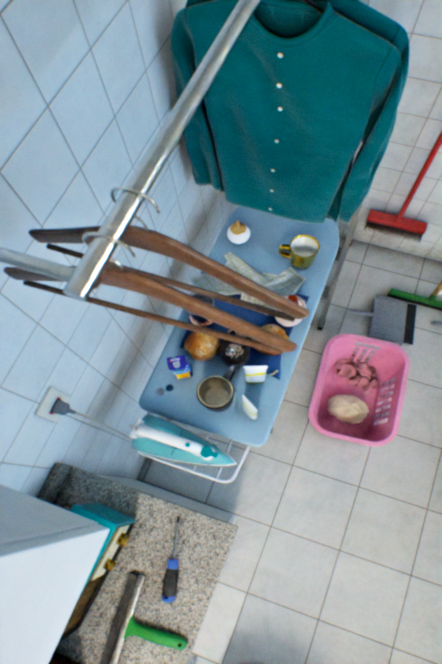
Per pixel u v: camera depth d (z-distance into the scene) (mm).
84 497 1215
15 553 389
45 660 577
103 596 1123
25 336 872
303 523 1963
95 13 734
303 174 1147
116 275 543
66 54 705
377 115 929
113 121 895
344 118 939
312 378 2205
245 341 645
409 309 2307
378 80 833
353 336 2001
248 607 1853
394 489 1995
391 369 2061
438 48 1387
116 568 1146
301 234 1491
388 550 1905
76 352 1094
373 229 2211
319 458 2063
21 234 758
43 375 986
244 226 1435
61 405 1058
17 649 470
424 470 2018
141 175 492
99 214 972
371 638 1789
